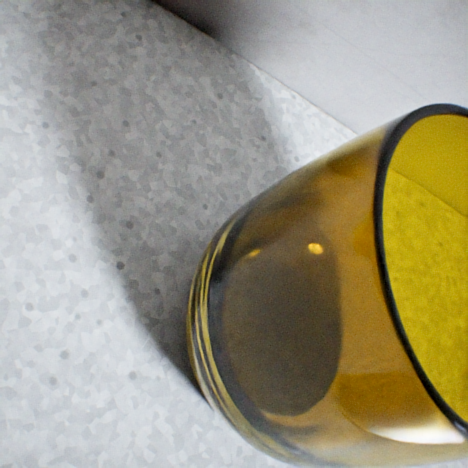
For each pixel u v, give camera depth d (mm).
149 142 204
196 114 217
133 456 173
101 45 204
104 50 205
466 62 215
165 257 196
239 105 228
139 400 179
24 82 186
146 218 196
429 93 233
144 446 176
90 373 174
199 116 218
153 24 218
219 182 214
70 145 189
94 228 186
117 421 174
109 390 175
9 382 161
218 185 214
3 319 165
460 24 202
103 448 169
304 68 238
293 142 237
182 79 218
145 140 204
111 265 186
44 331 170
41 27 194
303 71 240
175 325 192
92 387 173
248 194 219
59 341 171
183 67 220
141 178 199
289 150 235
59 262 178
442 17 201
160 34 219
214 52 229
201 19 229
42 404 164
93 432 169
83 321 177
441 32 207
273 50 234
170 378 186
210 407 190
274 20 221
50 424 164
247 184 220
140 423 177
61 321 173
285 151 234
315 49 229
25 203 177
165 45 218
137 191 197
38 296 172
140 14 216
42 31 194
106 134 197
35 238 176
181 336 192
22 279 171
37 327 169
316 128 246
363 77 235
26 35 191
